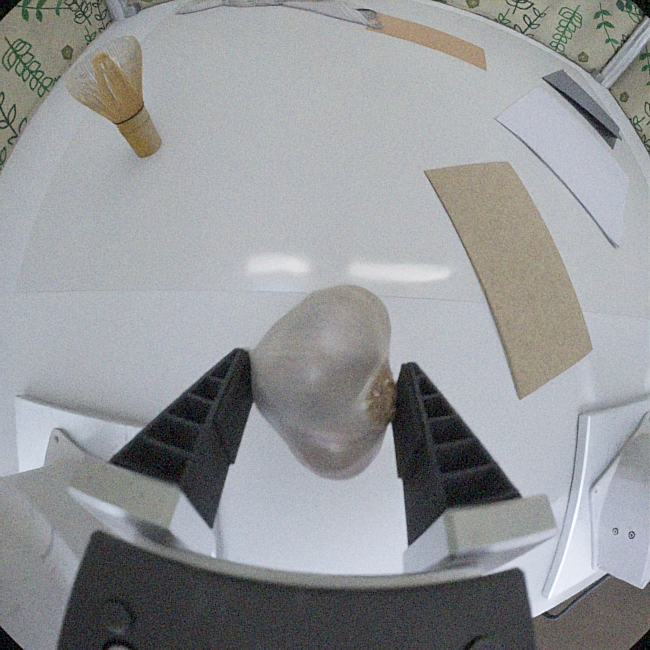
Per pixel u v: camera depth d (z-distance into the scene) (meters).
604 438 0.169
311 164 0.208
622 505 0.128
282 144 0.210
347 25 0.261
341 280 0.192
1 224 0.186
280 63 0.234
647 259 0.227
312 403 0.079
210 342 0.181
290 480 0.168
